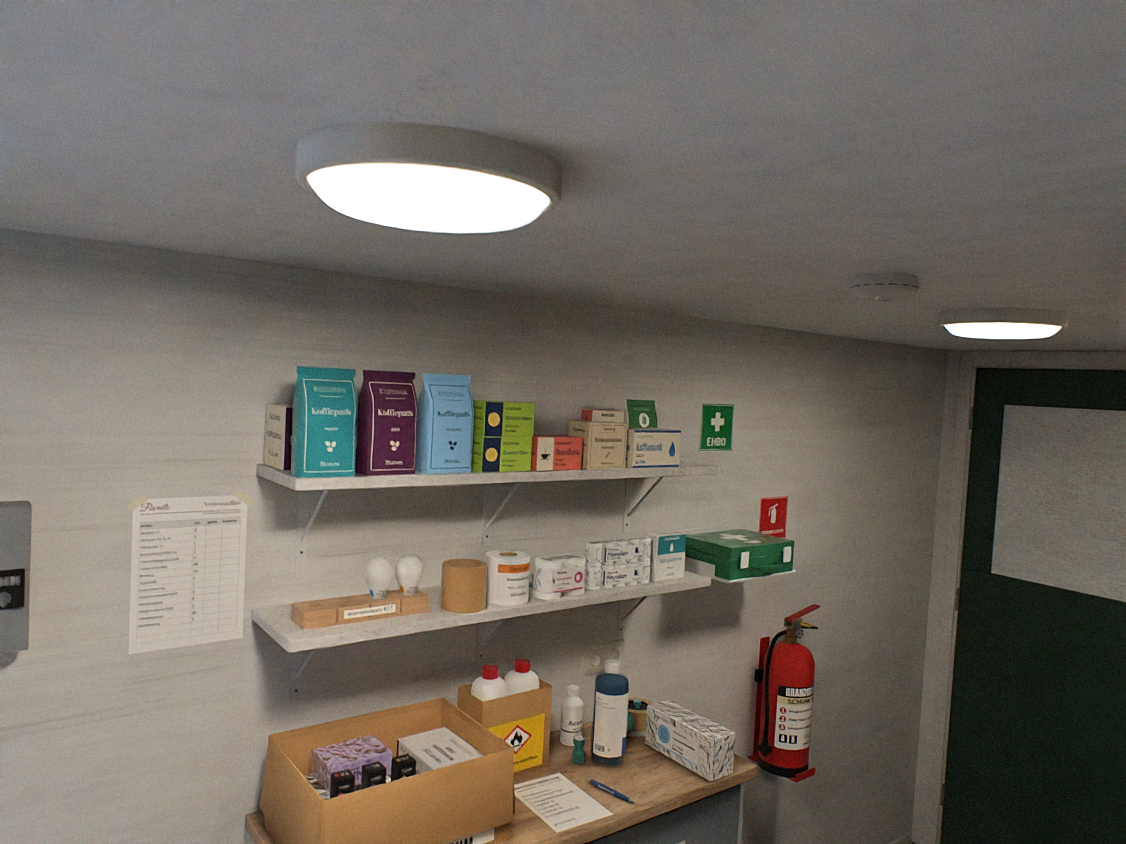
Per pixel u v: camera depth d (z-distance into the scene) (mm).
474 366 1954
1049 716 2953
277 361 1671
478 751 1724
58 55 569
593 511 2211
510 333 2010
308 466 1493
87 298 1460
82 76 610
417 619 1656
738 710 2640
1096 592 2857
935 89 546
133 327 1508
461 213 778
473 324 1944
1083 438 2898
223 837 1671
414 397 1629
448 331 1905
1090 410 2881
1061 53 480
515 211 777
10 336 1395
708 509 2487
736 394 2529
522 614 1793
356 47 527
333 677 1792
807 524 2794
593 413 2043
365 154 687
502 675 2066
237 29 509
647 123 649
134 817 1566
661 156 739
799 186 820
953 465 3240
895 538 3139
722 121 634
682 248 1220
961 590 3222
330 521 1763
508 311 2002
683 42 493
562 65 539
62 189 1030
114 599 1520
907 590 3219
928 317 2033
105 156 849
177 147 798
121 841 1555
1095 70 502
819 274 1409
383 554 1844
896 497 3123
